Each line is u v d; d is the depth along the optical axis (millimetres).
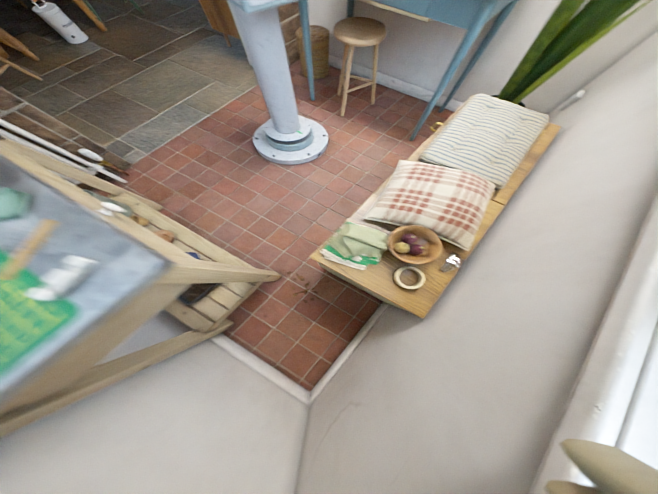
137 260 271
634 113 518
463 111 778
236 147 1327
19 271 262
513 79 961
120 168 1227
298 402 797
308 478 478
